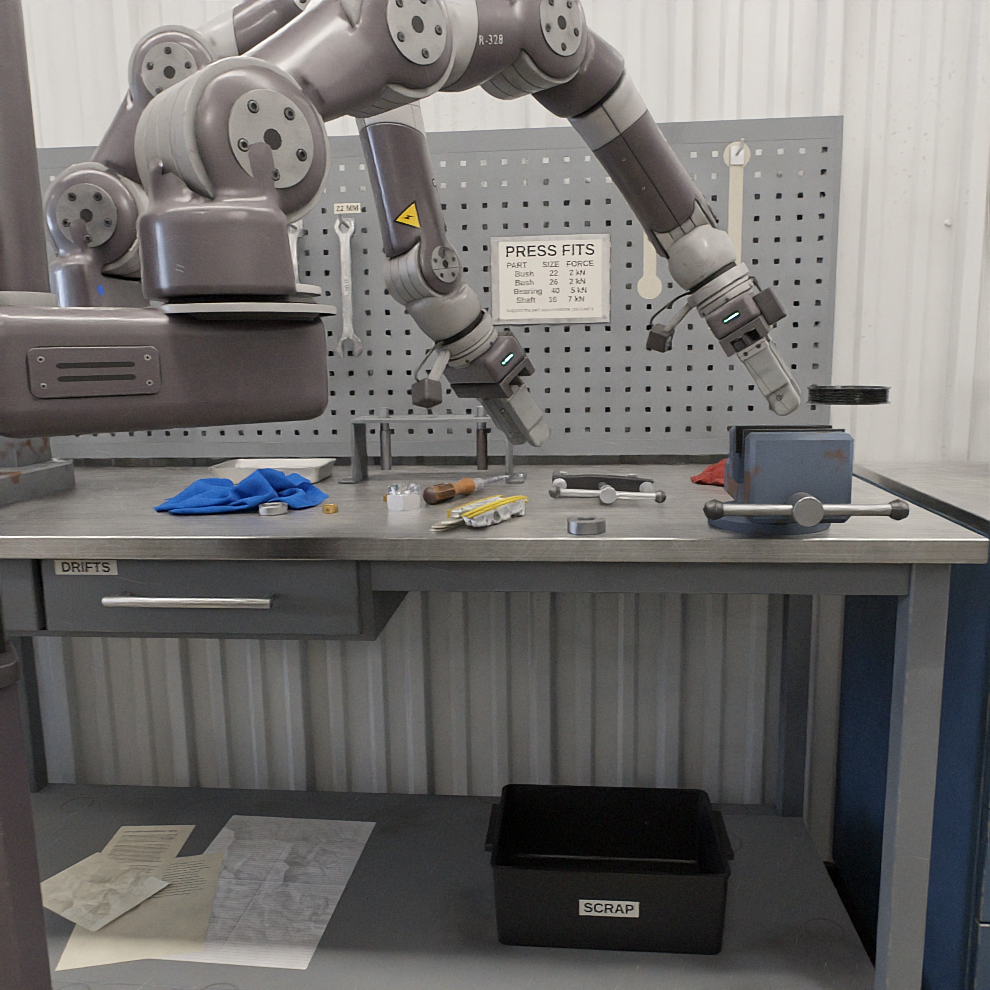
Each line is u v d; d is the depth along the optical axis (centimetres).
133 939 139.9
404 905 147.5
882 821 149.9
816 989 126.6
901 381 166.0
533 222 161.5
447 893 150.5
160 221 55.4
